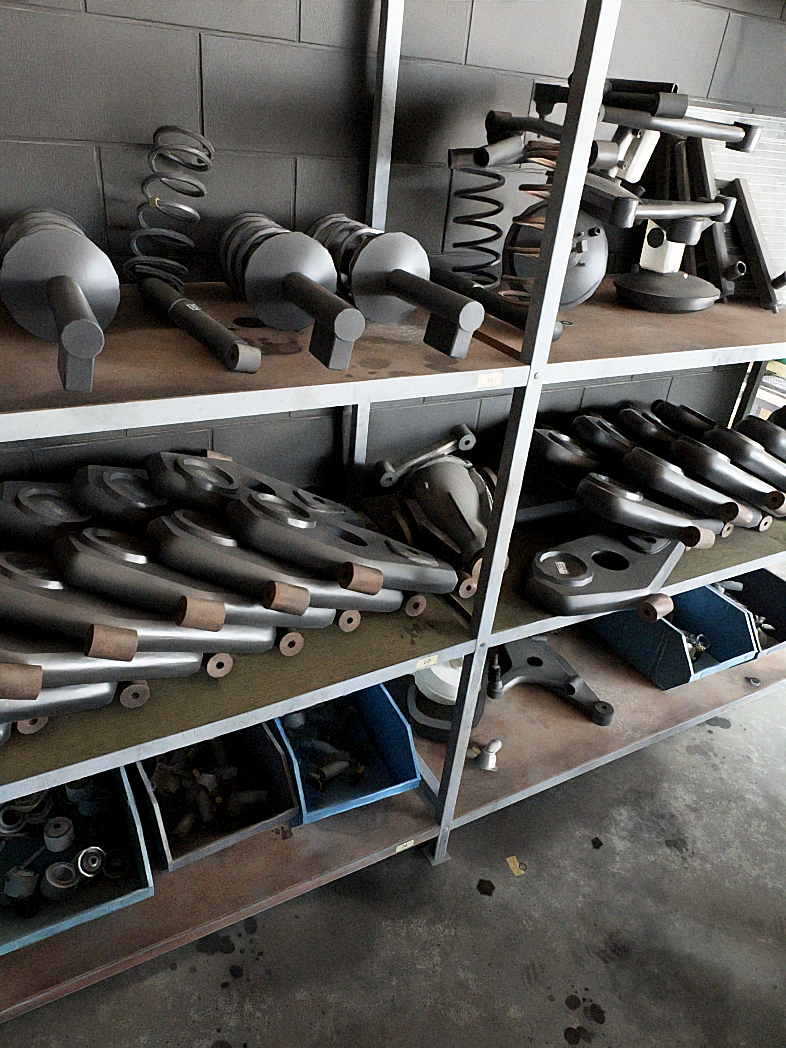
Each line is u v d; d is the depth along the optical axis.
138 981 1.621
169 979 1.631
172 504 1.523
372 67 1.551
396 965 1.703
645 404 2.504
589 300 1.770
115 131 1.386
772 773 2.326
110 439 1.673
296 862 1.751
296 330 1.320
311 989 1.640
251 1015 1.583
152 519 1.435
